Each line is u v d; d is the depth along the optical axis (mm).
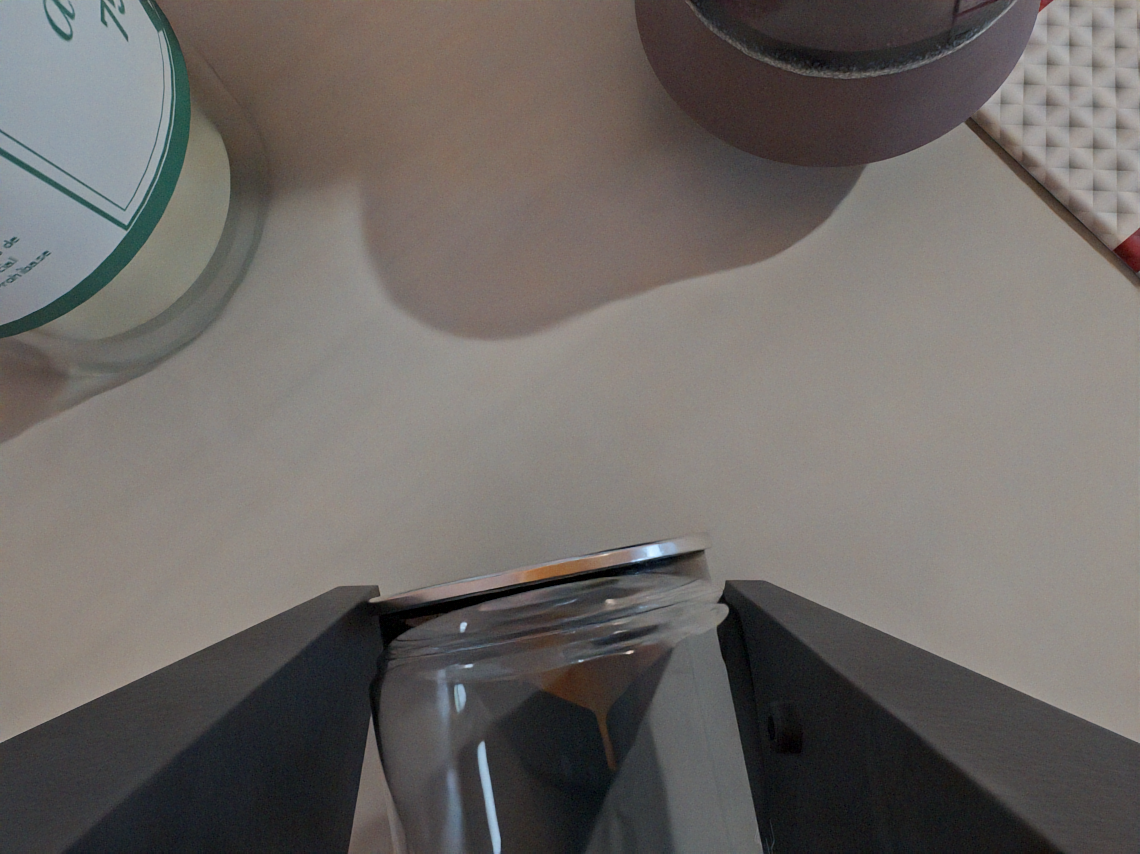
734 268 170
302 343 177
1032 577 155
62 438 180
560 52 181
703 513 163
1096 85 166
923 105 137
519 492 168
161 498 176
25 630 175
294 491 173
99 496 177
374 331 176
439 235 178
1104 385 159
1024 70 168
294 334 178
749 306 168
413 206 179
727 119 146
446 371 173
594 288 172
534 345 172
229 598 171
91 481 178
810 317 166
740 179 172
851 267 167
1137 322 160
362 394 174
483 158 179
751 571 161
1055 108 166
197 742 69
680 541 119
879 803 76
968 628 155
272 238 182
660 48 149
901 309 165
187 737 69
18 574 177
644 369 169
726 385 166
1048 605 154
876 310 165
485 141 179
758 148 148
